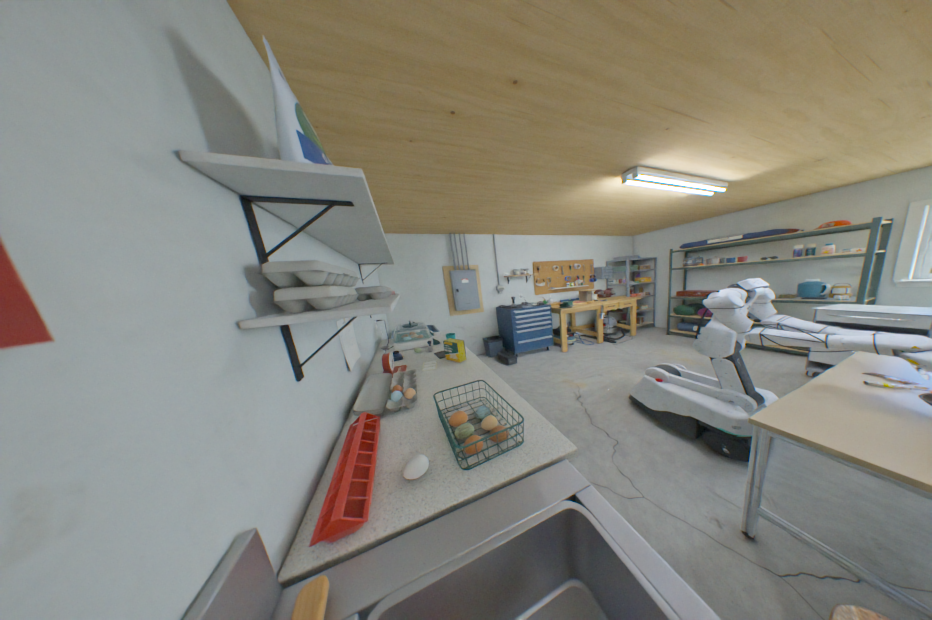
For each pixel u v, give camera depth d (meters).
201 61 0.354
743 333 0.991
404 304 2.593
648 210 2.329
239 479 0.277
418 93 0.717
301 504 0.386
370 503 0.373
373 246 0.894
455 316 2.849
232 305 0.320
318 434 0.491
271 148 0.534
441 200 1.621
